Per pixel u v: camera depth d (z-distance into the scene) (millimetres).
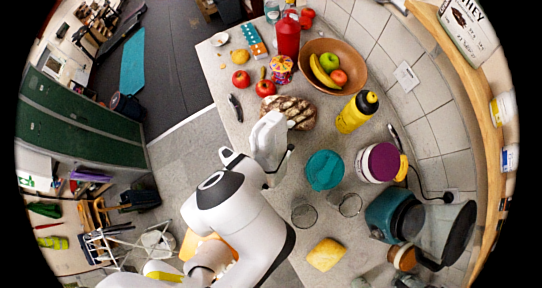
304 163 547
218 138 1555
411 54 330
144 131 1673
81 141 694
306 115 478
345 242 473
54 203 600
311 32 654
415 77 356
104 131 1007
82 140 707
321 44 565
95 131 886
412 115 450
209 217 207
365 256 447
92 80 2130
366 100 356
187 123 1622
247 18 1862
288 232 245
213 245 595
